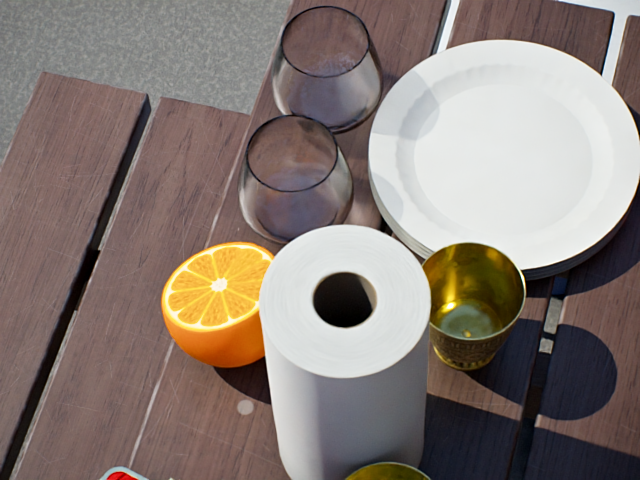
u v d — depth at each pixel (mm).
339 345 1064
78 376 1639
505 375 1298
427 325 1077
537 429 1274
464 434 1275
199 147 1767
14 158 1773
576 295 1330
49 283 1694
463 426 1279
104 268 1699
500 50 1416
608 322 1317
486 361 1300
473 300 1309
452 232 1336
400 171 1366
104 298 1682
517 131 1387
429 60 1414
